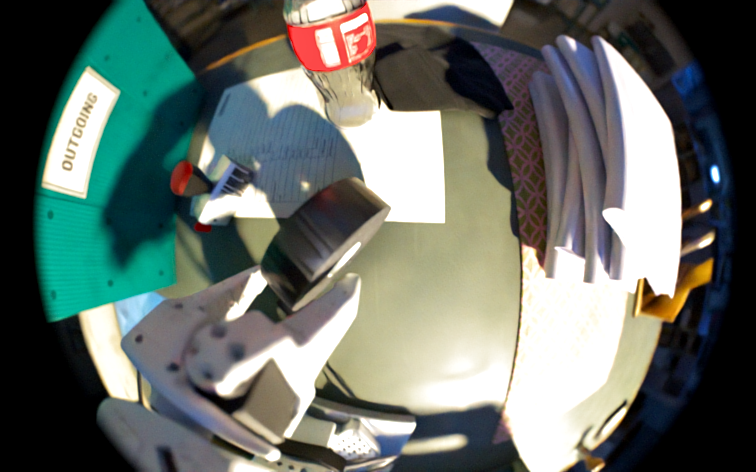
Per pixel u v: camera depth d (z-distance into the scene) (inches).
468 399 5.61
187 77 5.17
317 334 2.38
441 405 5.62
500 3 8.10
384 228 6.35
